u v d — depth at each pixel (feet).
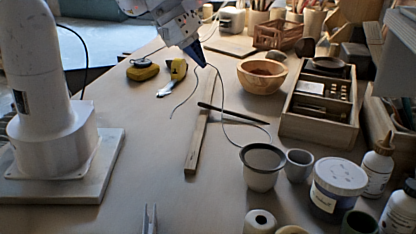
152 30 14.714
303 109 2.396
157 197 1.697
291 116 2.144
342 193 1.439
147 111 2.497
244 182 1.823
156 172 1.872
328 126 2.083
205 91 2.755
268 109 2.594
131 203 1.654
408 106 1.784
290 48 3.960
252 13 4.241
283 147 2.137
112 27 14.931
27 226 1.506
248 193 1.747
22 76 1.476
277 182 1.833
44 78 1.517
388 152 1.614
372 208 1.683
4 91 8.835
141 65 2.958
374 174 1.665
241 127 2.339
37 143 1.583
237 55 3.621
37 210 1.592
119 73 3.134
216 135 2.235
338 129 2.067
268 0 4.167
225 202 1.683
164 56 3.601
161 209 1.626
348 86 2.741
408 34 1.072
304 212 1.642
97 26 14.996
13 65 1.447
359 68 3.139
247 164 1.632
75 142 1.697
